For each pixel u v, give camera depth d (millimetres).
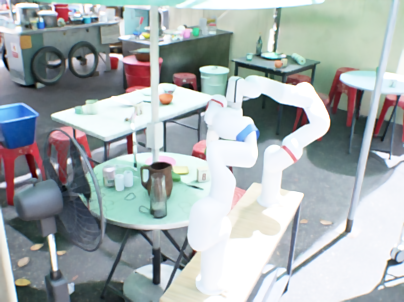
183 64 5990
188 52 5996
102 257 2983
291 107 6022
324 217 3537
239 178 4089
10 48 6251
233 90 2046
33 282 2739
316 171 4279
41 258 2950
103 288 2629
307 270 2938
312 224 3439
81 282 2755
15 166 4143
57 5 6754
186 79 5456
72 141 1395
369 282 2851
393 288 2808
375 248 3185
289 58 5339
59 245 3084
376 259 3070
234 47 6752
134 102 3619
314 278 2868
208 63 6398
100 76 7089
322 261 3030
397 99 4448
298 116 5036
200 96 3832
